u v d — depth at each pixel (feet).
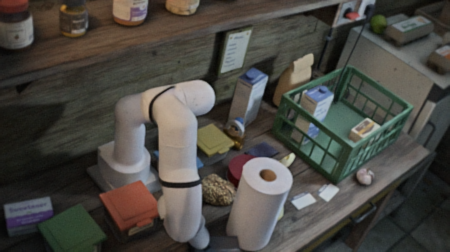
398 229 8.469
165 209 3.371
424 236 8.442
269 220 3.849
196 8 3.856
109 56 3.164
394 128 5.651
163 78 4.909
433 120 6.279
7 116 3.826
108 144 4.359
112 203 3.844
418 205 9.063
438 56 5.852
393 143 5.706
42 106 4.021
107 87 4.416
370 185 5.037
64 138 4.435
